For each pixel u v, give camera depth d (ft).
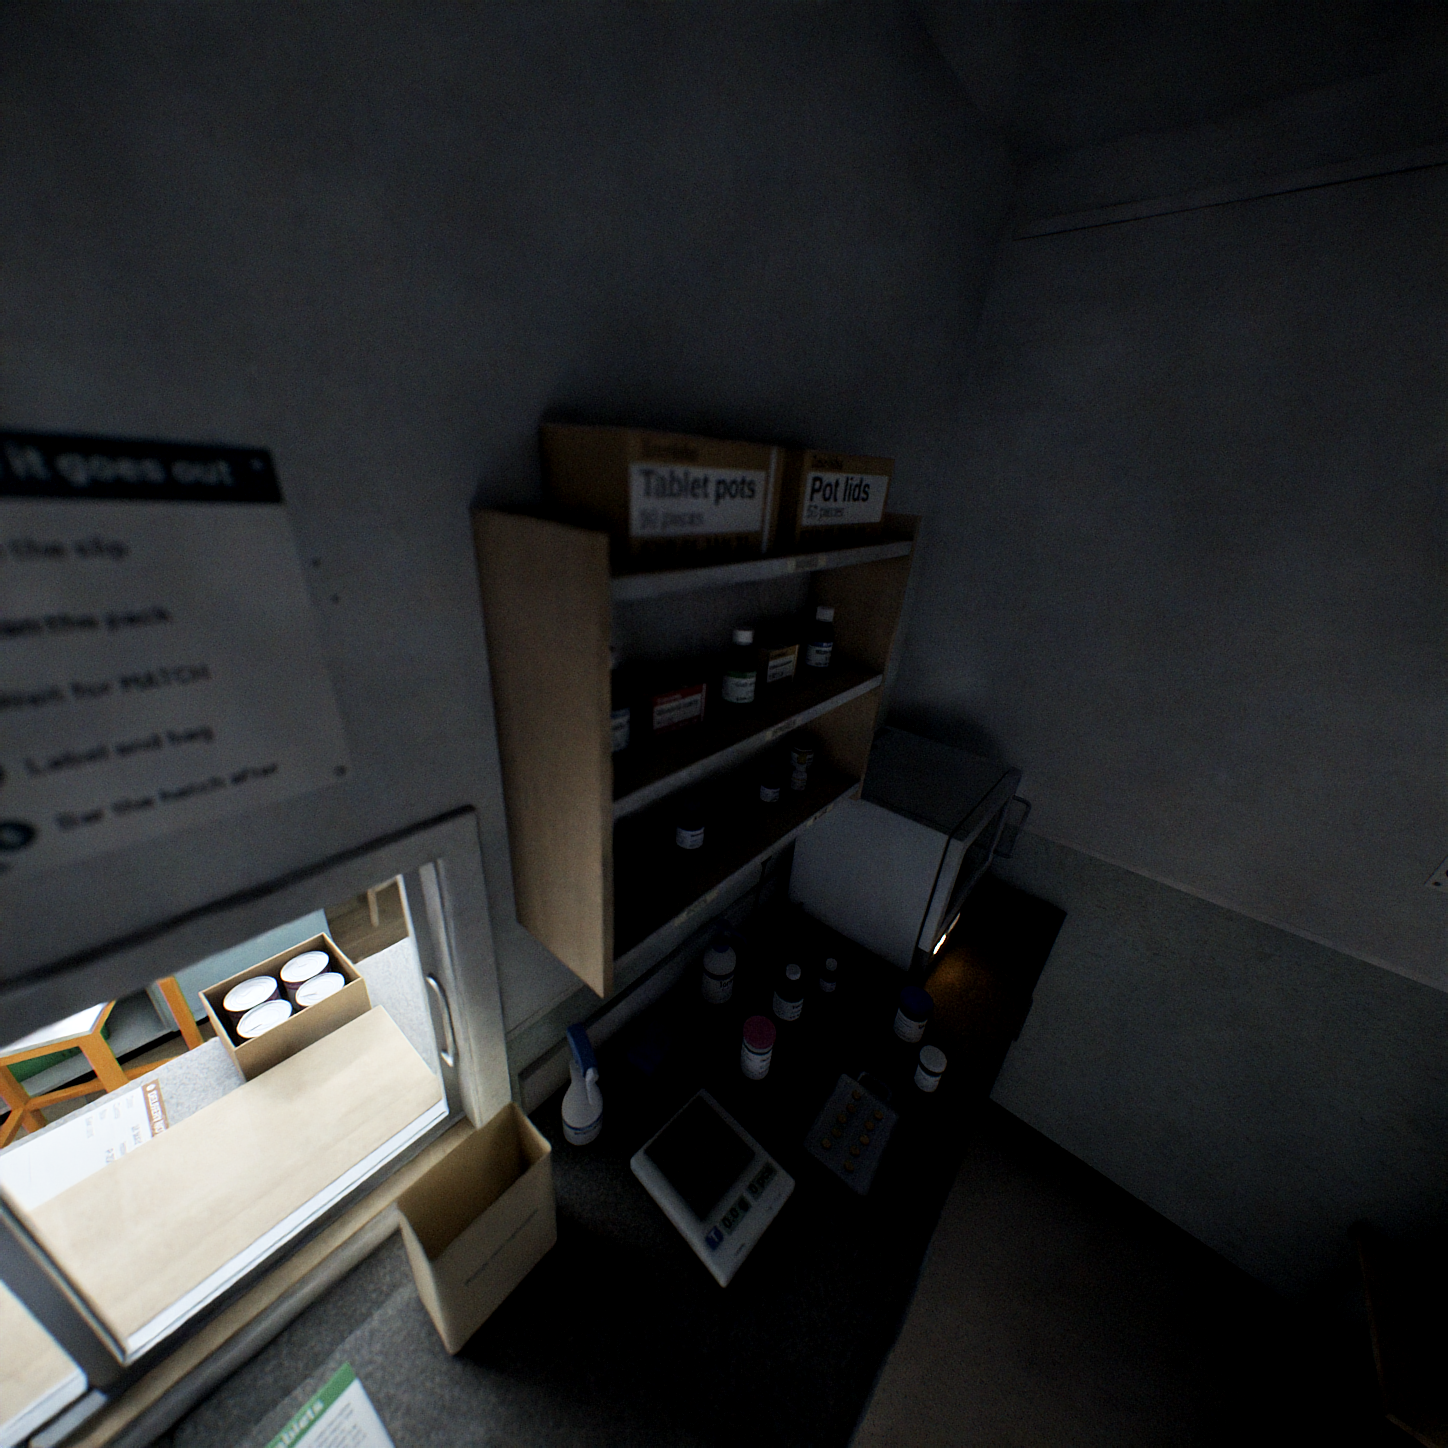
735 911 4.526
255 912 1.862
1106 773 4.744
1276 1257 5.078
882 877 4.262
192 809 1.680
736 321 2.605
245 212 1.396
